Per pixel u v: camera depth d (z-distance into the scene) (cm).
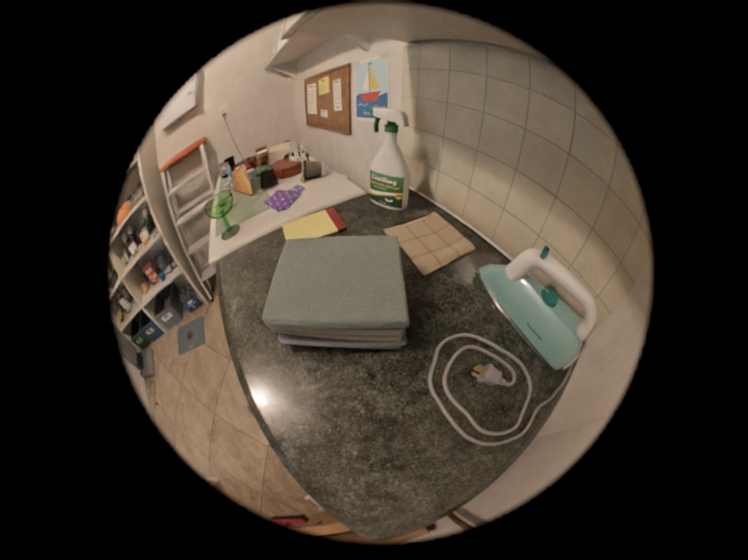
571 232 27.8
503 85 22.2
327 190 75.3
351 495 15.3
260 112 100.9
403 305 26.5
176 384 81.7
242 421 82.5
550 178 27.1
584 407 27.7
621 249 16.7
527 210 35.5
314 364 29.7
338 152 92.3
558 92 12.9
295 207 68.1
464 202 49.7
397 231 49.1
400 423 24.1
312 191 75.3
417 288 39.5
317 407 25.2
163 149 56.8
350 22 13.5
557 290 35.3
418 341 32.7
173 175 80.0
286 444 20.3
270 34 40.8
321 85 70.4
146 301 80.0
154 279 88.5
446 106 37.1
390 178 48.7
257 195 76.4
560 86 11.2
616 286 19.5
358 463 19.6
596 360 26.1
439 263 42.9
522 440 19.1
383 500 14.8
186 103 42.3
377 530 9.3
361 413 25.1
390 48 34.0
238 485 43.1
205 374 97.1
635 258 13.0
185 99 38.4
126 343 49.4
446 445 21.3
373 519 11.6
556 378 25.4
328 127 85.3
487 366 26.9
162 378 78.1
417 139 50.9
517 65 15.3
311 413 24.5
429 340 32.8
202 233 130.4
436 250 45.5
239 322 33.2
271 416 23.1
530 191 32.8
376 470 18.9
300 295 27.1
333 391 27.1
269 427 21.7
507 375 27.8
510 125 28.0
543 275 37.9
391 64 39.1
